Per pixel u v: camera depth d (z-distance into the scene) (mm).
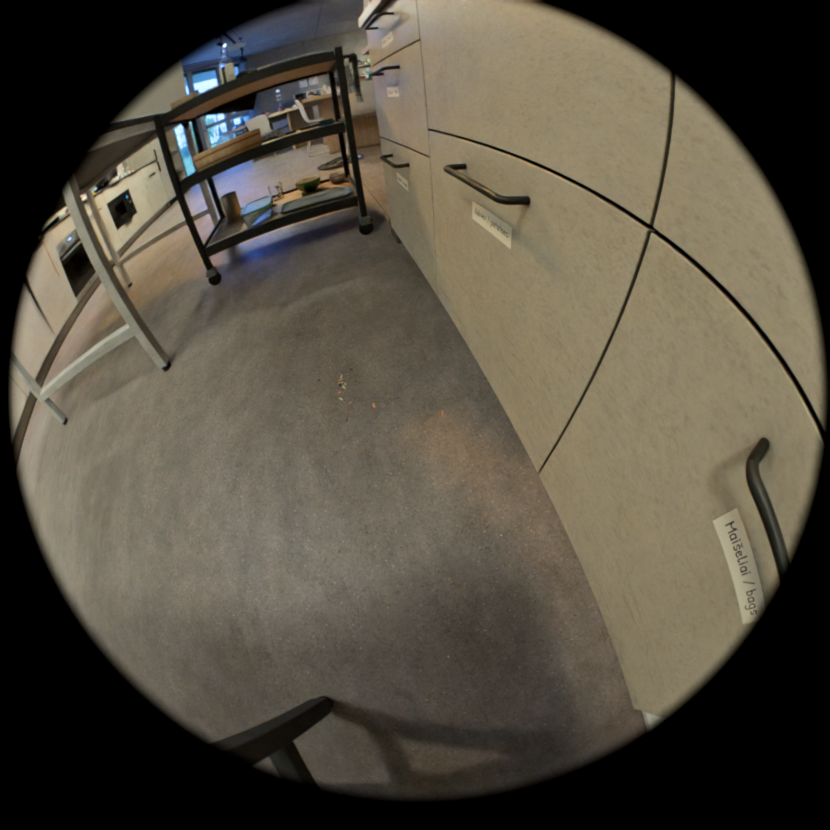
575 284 267
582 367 298
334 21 2679
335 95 950
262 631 415
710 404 148
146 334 721
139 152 2123
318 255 1143
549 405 389
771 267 73
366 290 960
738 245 91
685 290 147
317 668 378
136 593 414
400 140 592
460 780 209
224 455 645
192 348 890
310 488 593
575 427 340
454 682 360
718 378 137
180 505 567
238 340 881
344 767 232
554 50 122
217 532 534
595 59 99
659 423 205
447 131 374
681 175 107
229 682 331
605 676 314
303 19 2181
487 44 179
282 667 373
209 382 787
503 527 524
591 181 189
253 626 419
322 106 2224
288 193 1290
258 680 347
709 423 151
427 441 640
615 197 174
